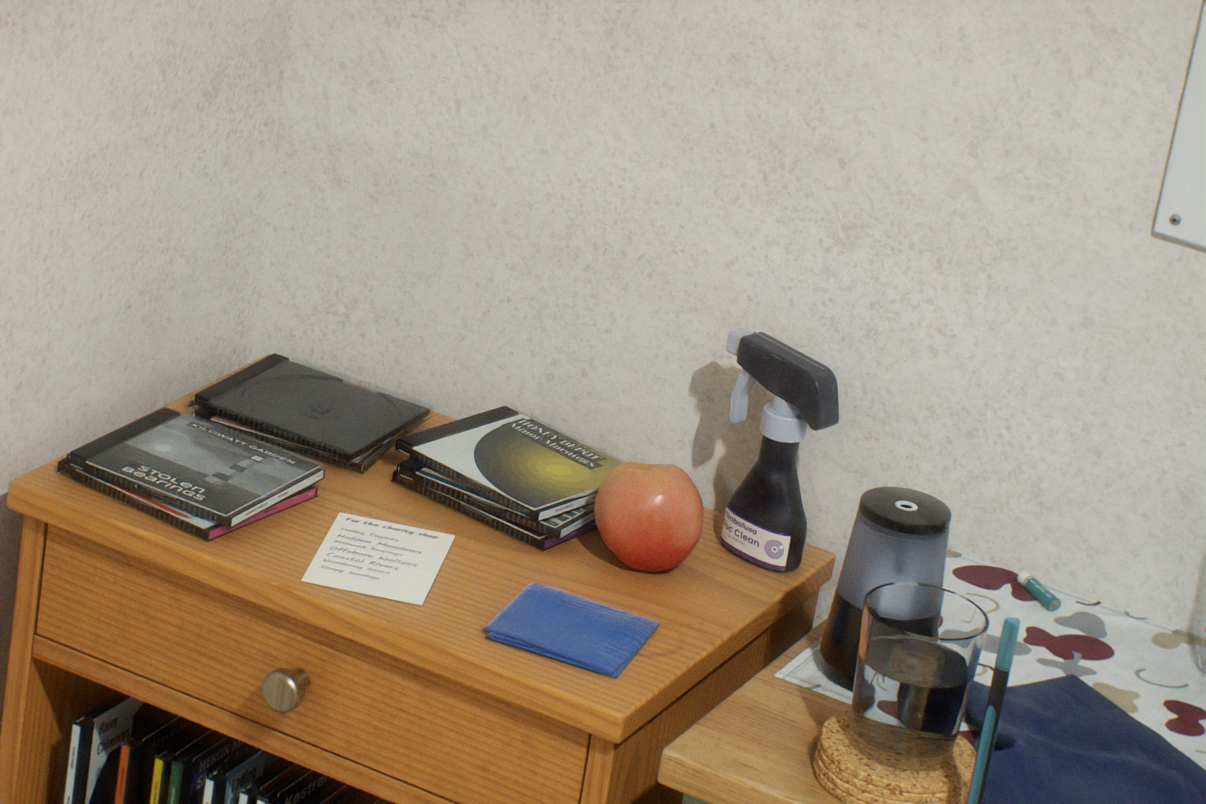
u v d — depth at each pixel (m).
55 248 2.590
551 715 2.388
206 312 2.810
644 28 2.643
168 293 2.750
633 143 2.672
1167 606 2.558
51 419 2.655
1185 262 2.486
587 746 2.398
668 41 2.636
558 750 2.409
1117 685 2.461
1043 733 2.362
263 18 2.754
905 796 2.238
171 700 2.561
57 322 2.622
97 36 2.556
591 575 2.552
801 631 2.653
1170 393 2.516
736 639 2.509
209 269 2.795
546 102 2.699
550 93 2.696
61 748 2.694
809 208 2.615
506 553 2.566
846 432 2.647
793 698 2.375
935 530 2.356
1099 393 2.542
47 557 2.582
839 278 2.618
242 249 2.831
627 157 2.678
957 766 2.268
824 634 2.411
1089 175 2.504
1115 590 2.575
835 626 2.393
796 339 2.648
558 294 2.737
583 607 2.489
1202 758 2.378
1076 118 2.498
